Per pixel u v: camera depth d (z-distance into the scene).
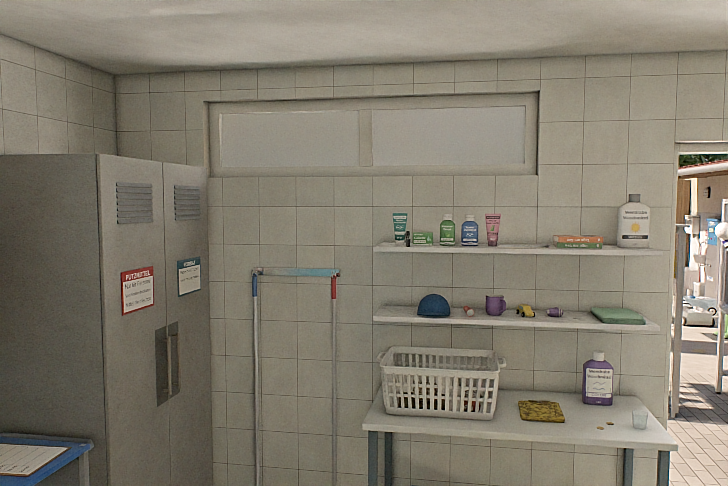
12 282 2.276
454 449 3.022
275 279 3.119
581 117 2.792
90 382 2.250
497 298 2.729
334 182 3.024
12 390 2.314
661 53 2.711
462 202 2.919
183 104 3.134
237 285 3.159
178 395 2.791
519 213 2.876
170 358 2.634
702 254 11.458
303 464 3.172
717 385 5.661
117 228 2.288
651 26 2.304
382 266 3.014
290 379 3.148
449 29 2.346
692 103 2.704
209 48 2.638
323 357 3.106
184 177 2.819
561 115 2.807
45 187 2.220
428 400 2.665
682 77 2.703
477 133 2.978
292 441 3.173
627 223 2.628
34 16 2.184
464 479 3.025
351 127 3.087
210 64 2.946
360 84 2.962
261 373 3.174
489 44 2.569
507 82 2.838
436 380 2.872
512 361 2.936
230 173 3.191
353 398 3.095
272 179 3.080
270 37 2.461
